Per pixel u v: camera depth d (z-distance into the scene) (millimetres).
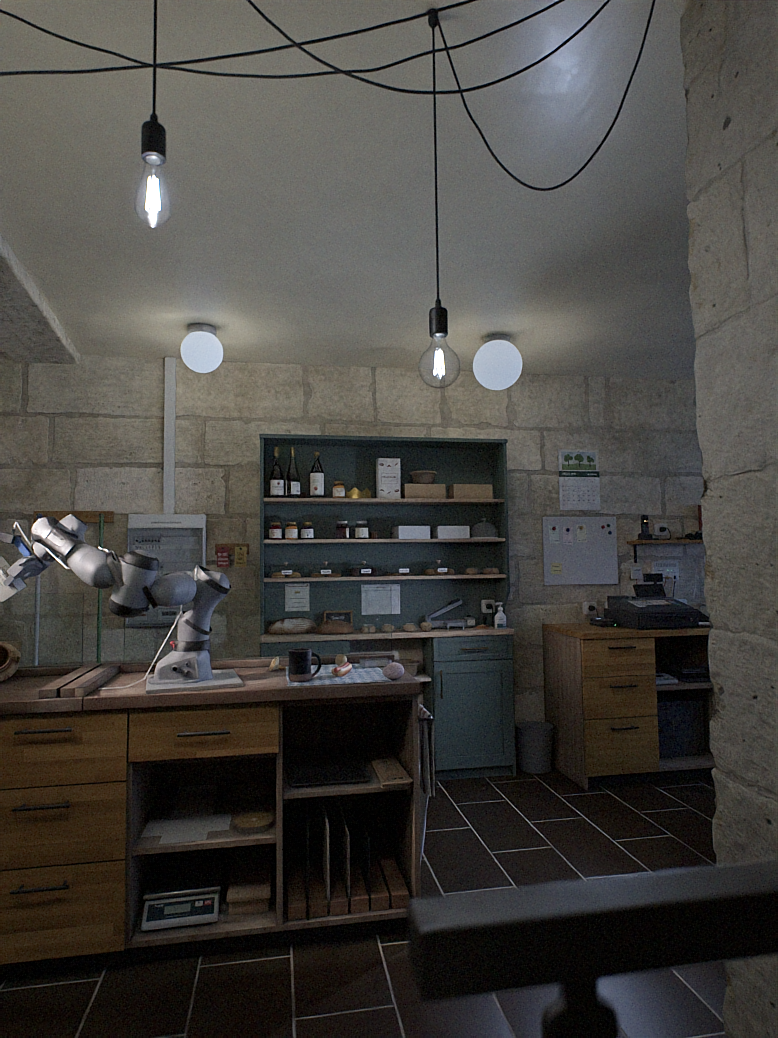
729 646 1377
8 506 3829
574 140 1997
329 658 2742
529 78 1737
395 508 4227
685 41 1524
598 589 4460
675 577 4514
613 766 3777
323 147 2017
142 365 4020
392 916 2278
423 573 4231
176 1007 1953
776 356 1252
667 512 4593
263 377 4150
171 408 3990
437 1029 1847
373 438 4005
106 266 2798
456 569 4272
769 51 1264
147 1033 1846
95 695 2147
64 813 2096
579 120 1906
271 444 4112
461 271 2889
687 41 1518
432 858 2912
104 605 3885
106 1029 1864
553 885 424
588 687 3782
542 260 2793
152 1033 1846
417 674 4088
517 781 3912
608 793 3692
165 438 3972
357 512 4181
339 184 2214
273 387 4158
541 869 2795
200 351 3423
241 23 1549
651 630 3881
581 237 2598
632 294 3164
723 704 1402
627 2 1503
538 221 2472
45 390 3908
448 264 2819
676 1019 1875
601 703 3790
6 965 2108
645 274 2944
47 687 2138
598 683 3795
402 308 3301
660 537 4568
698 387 1480
